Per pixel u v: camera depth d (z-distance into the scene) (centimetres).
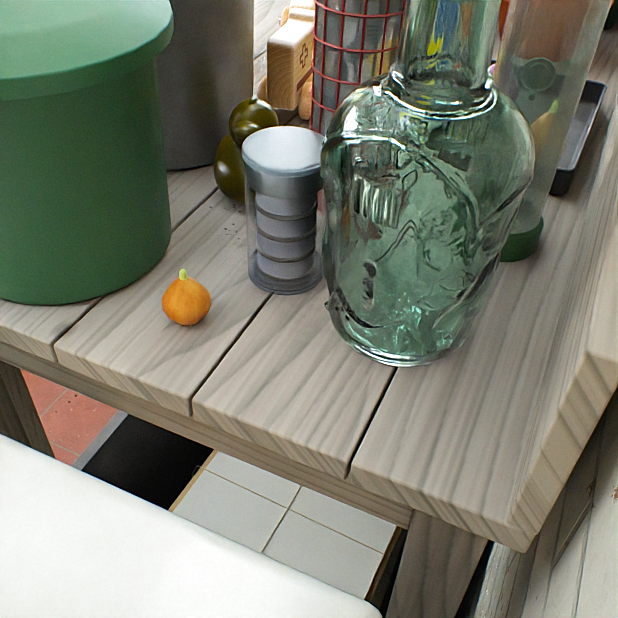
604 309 29.1
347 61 49.3
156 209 49.3
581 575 32.2
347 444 40.3
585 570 31.7
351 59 49.1
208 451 128.8
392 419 41.8
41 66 35.6
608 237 33.3
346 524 106.0
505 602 56.7
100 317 47.8
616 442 34.3
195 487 109.6
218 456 114.5
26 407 68.1
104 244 46.2
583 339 28.8
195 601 35.9
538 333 48.1
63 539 38.3
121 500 40.4
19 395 66.5
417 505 39.1
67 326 47.0
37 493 40.4
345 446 40.2
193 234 55.6
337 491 47.2
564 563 37.2
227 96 60.3
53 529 38.7
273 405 42.4
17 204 41.7
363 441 40.5
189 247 54.3
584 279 38.2
